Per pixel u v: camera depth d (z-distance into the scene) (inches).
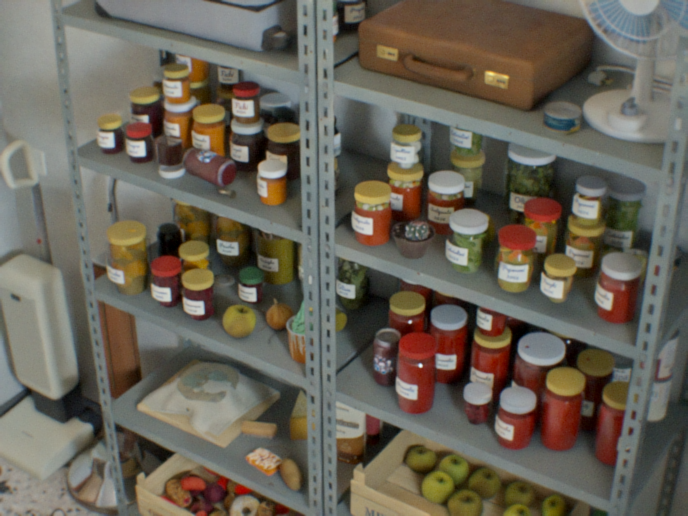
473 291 91.44
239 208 102.63
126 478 143.55
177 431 125.28
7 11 133.17
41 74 134.47
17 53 135.37
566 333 88.05
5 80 138.87
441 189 96.24
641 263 85.97
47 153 140.19
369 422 122.00
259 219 101.38
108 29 101.79
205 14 94.99
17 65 136.32
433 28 88.64
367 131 110.91
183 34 99.03
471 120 84.58
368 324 114.21
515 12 91.88
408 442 120.21
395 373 104.91
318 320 102.72
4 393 156.80
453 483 114.25
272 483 118.37
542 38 87.04
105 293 118.98
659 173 77.71
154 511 134.63
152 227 134.84
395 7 92.69
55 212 144.36
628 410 87.68
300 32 89.76
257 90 105.01
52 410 152.97
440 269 94.06
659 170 77.62
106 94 129.48
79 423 153.20
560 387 94.85
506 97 85.42
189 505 137.88
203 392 125.69
